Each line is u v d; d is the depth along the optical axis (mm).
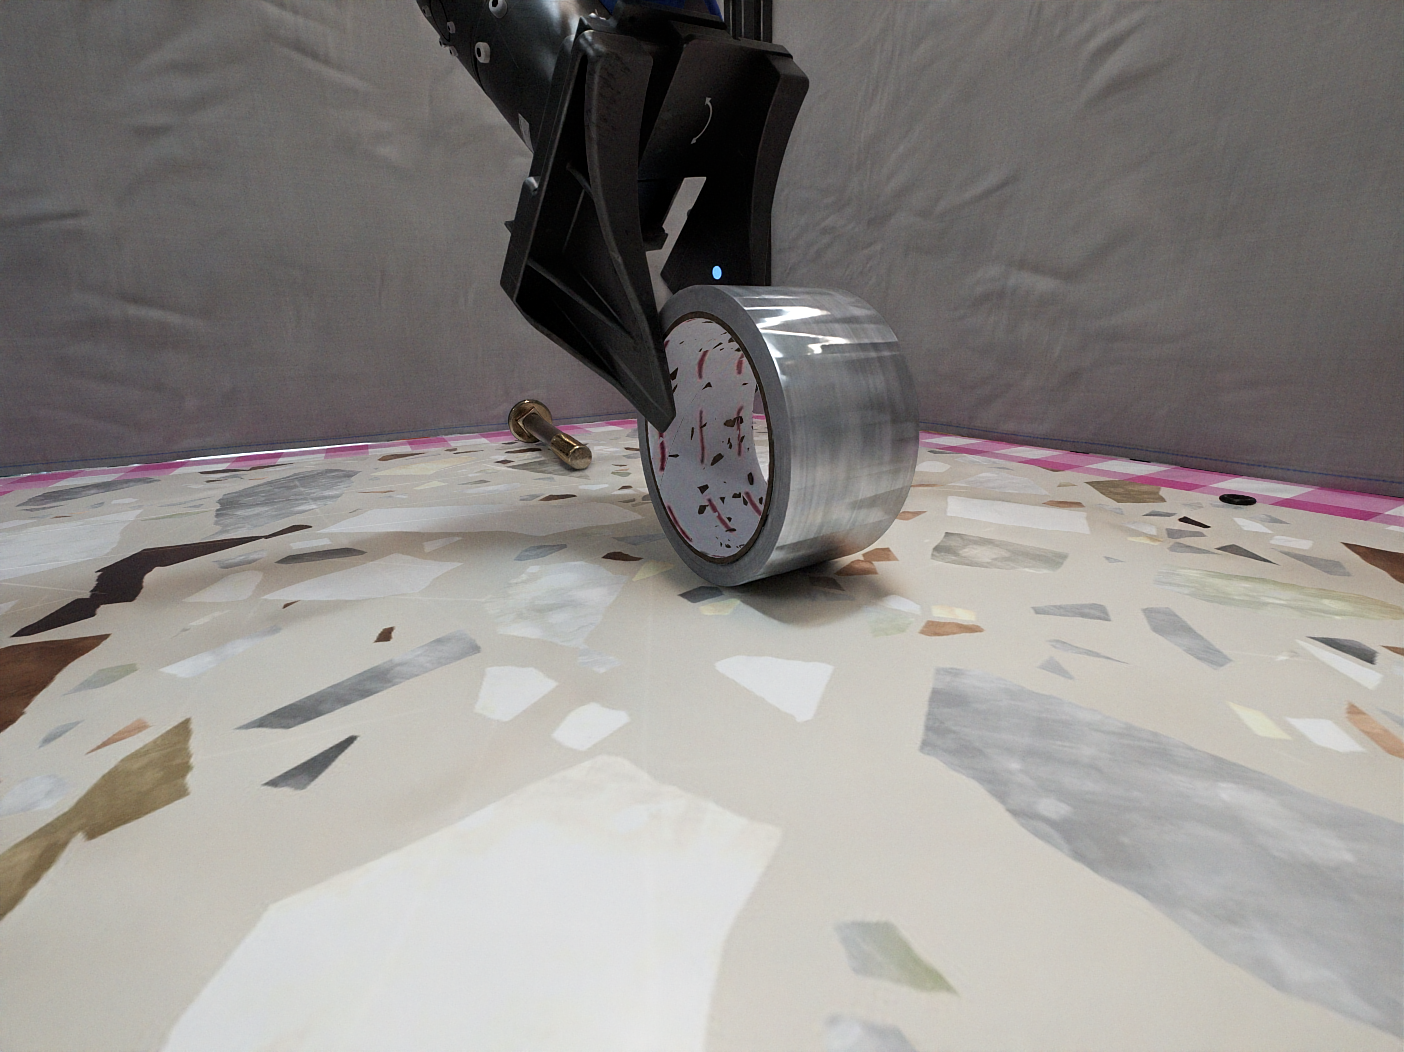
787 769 131
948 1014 83
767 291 197
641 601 218
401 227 593
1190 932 93
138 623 213
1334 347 330
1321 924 93
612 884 104
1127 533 274
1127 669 165
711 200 258
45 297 489
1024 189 462
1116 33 395
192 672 179
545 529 307
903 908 98
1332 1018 81
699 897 101
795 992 86
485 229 626
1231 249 362
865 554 258
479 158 608
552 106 205
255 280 549
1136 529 279
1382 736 135
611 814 120
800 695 157
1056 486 360
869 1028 81
